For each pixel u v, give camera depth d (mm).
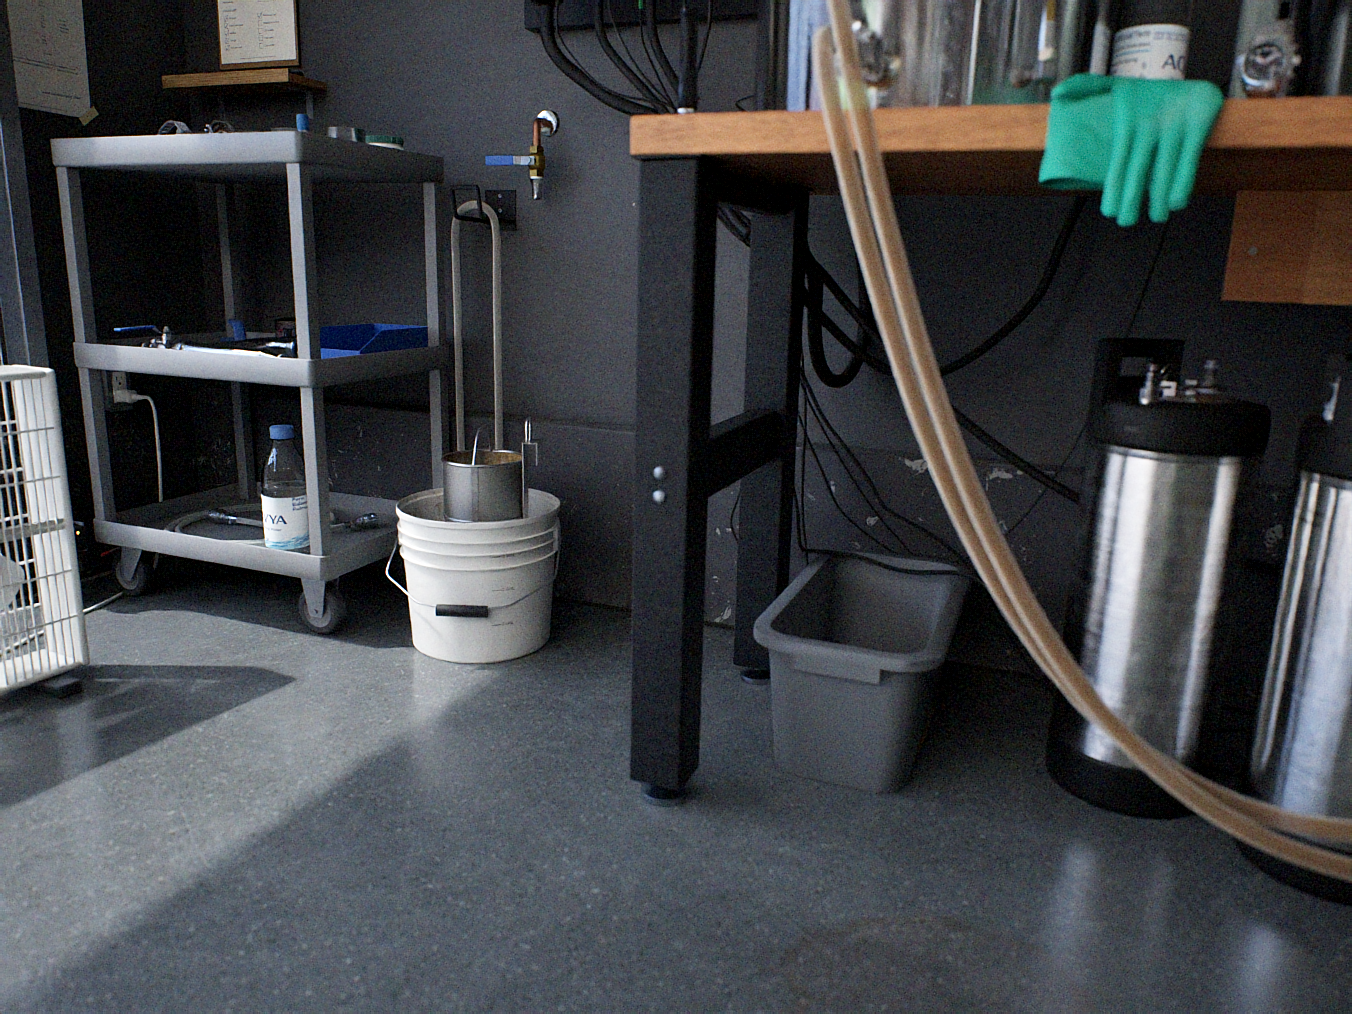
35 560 1580
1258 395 1634
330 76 2166
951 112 1018
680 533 1235
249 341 2026
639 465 1236
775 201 1482
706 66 1859
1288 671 1177
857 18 1035
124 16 2145
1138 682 1303
